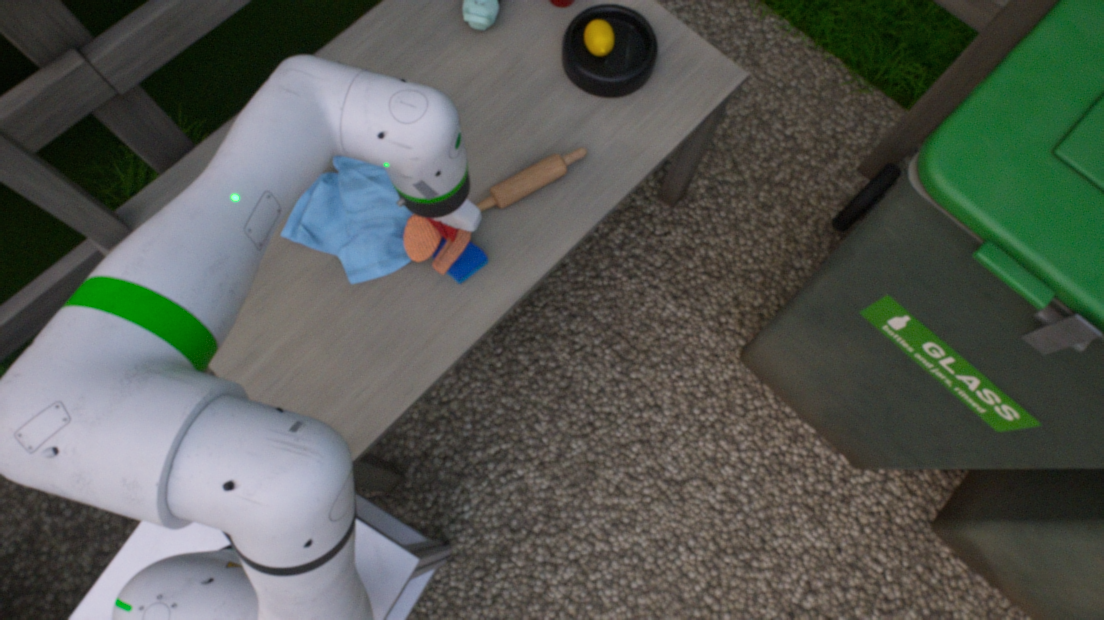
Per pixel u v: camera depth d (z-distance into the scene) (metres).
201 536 1.070
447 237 1.122
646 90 1.307
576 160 1.259
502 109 1.286
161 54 1.162
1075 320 0.738
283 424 0.552
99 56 1.083
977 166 0.771
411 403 1.121
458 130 0.806
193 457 0.526
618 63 1.292
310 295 1.170
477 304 1.173
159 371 0.561
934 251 0.864
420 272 1.187
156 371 0.560
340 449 0.554
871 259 0.976
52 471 0.526
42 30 1.026
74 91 1.091
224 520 0.532
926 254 0.880
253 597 0.830
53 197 1.026
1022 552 1.314
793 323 1.311
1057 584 1.307
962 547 1.516
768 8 1.997
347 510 0.586
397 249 1.193
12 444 0.523
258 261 0.700
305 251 1.193
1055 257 0.741
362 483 1.295
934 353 1.026
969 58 1.396
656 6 1.364
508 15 1.348
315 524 0.546
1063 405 0.894
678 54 1.333
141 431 0.521
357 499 1.440
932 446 1.250
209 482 0.524
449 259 1.161
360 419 1.111
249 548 0.557
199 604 0.815
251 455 0.528
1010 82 0.805
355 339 1.149
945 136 0.781
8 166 0.938
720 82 1.317
